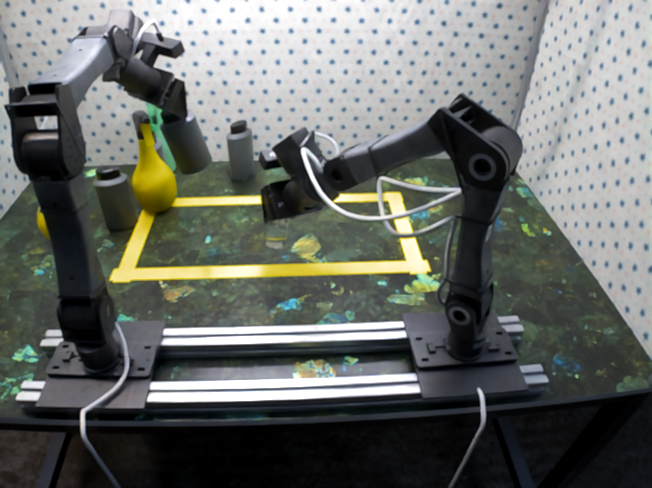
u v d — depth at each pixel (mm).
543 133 1256
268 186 876
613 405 888
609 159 972
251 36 1206
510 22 1214
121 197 1099
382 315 941
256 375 821
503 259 1087
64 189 603
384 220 646
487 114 604
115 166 1074
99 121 1324
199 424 753
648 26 807
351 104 1349
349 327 862
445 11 1190
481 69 1299
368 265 1062
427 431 1677
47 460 1316
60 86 557
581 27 1033
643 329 873
